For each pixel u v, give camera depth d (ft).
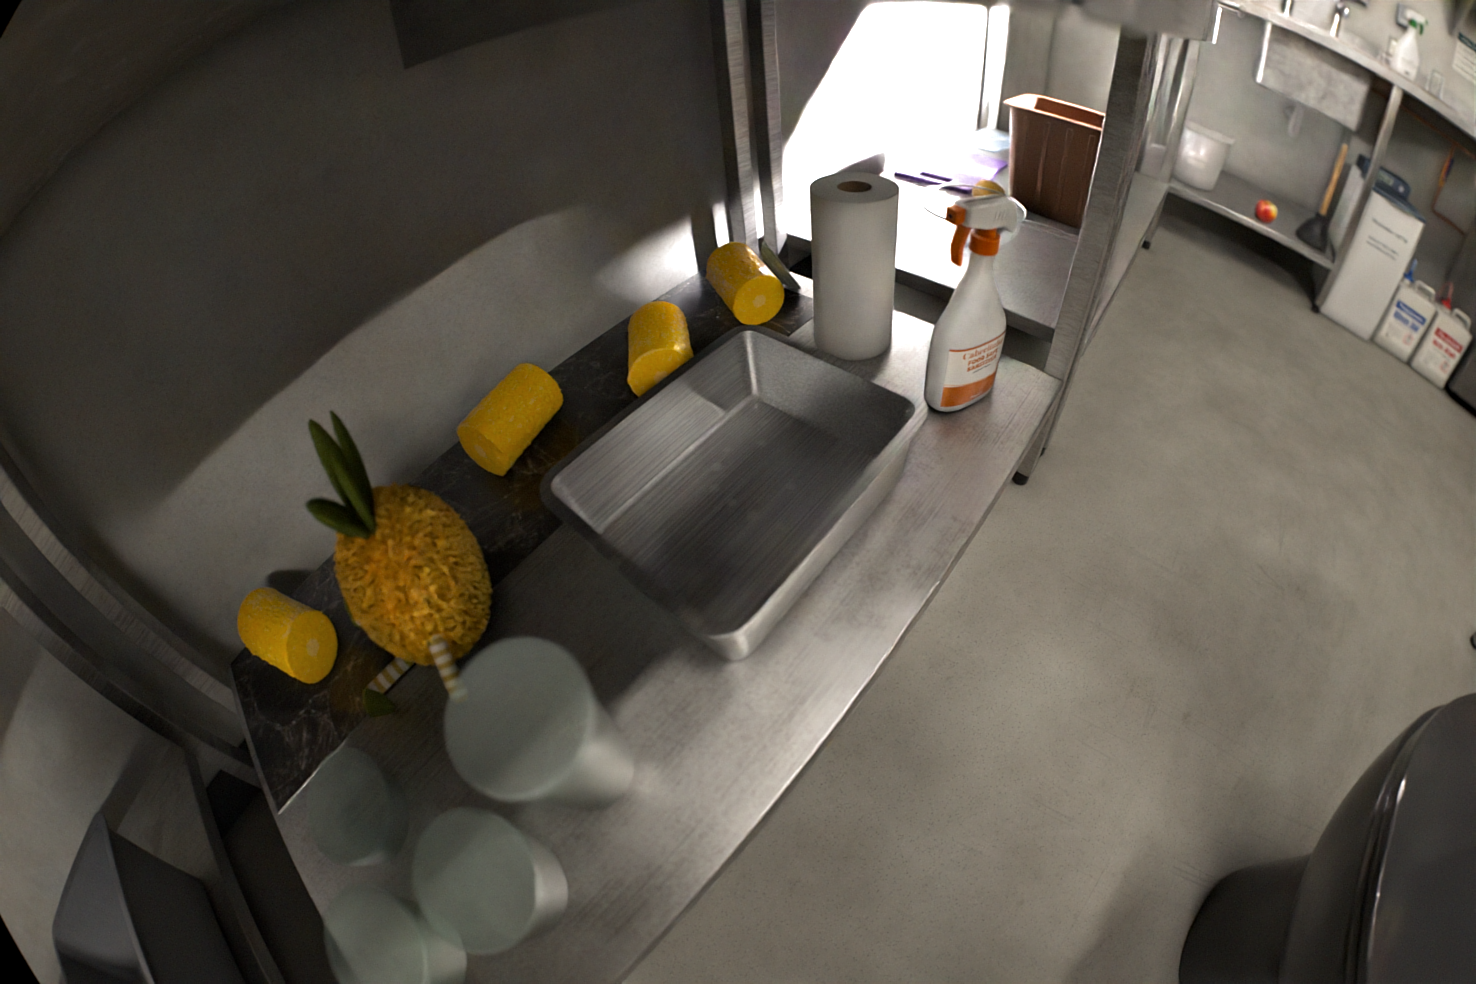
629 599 1.776
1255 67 3.887
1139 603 2.546
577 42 1.881
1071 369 2.673
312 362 1.611
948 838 1.916
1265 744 1.977
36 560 0.529
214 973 0.510
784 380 2.222
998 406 2.330
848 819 1.988
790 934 1.684
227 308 1.197
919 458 2.147
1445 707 0.743
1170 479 3.061
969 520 1.955
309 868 1.037
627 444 1.909
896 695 2.329
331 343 1.657
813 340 2.644
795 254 3.996
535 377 2.156
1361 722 1.917
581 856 1.239
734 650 1.549
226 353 1.255
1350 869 0.679
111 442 0.864
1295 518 2.819
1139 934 1.540
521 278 2.324
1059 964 1.518
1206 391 3.596
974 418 2.284
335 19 1.006
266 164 1.098
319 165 1.286
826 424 2.225
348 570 1.218
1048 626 2.504
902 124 4.264
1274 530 2.773
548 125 2.021
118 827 0.771
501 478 2.120
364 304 1.719
